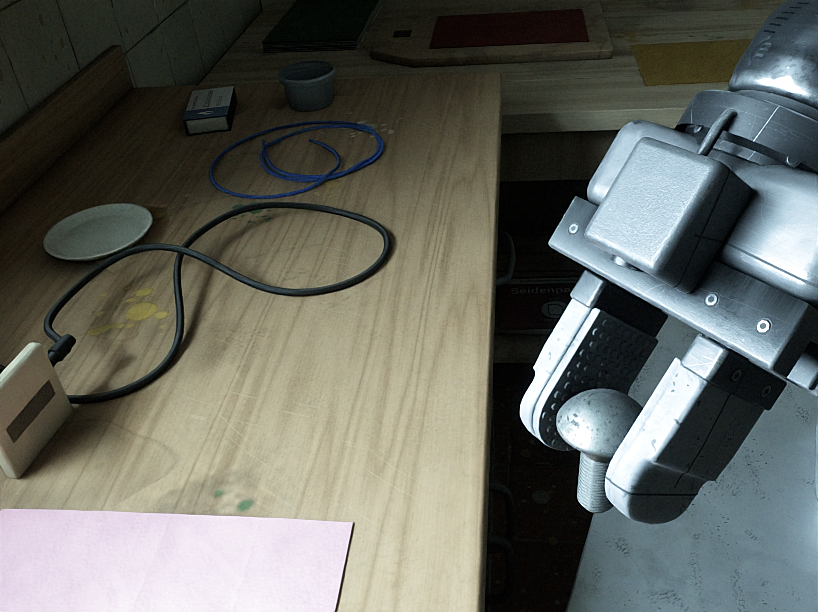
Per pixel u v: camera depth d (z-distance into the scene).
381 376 0.655
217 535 0.535
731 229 0.225
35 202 0.970
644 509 0.242
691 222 0.214
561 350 0.267
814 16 0.226
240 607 0.489
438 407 0.620
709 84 1.294
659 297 0.237
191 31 1.561
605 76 1.359
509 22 1.580
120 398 0.660
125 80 1.249
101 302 0.779
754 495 0.624
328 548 0.519
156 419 0.636
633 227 0.225
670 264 0.217
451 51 1.475
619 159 0.264
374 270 0.778
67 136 1.088
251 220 0.888
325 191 0.930
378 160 0.986
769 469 0.643
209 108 1.110
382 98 1.150
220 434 0.616
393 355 0.676
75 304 0.780
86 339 0.732
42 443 0.613
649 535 0.602
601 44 1.438
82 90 1.125
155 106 1.200
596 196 0.268
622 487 0.236
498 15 1.623
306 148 1.032
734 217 0.223
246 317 0.739
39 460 0.609
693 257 0.221
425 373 0.654
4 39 0.991
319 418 0.621
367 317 0.723
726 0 1.642
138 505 0.564
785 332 0.206
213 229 0.879
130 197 0.960
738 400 0.238
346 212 0.865
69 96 1.093
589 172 1.377
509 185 2.215
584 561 0.588
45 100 1.059
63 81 1.120
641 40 1.490
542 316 1.770
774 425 0.681
